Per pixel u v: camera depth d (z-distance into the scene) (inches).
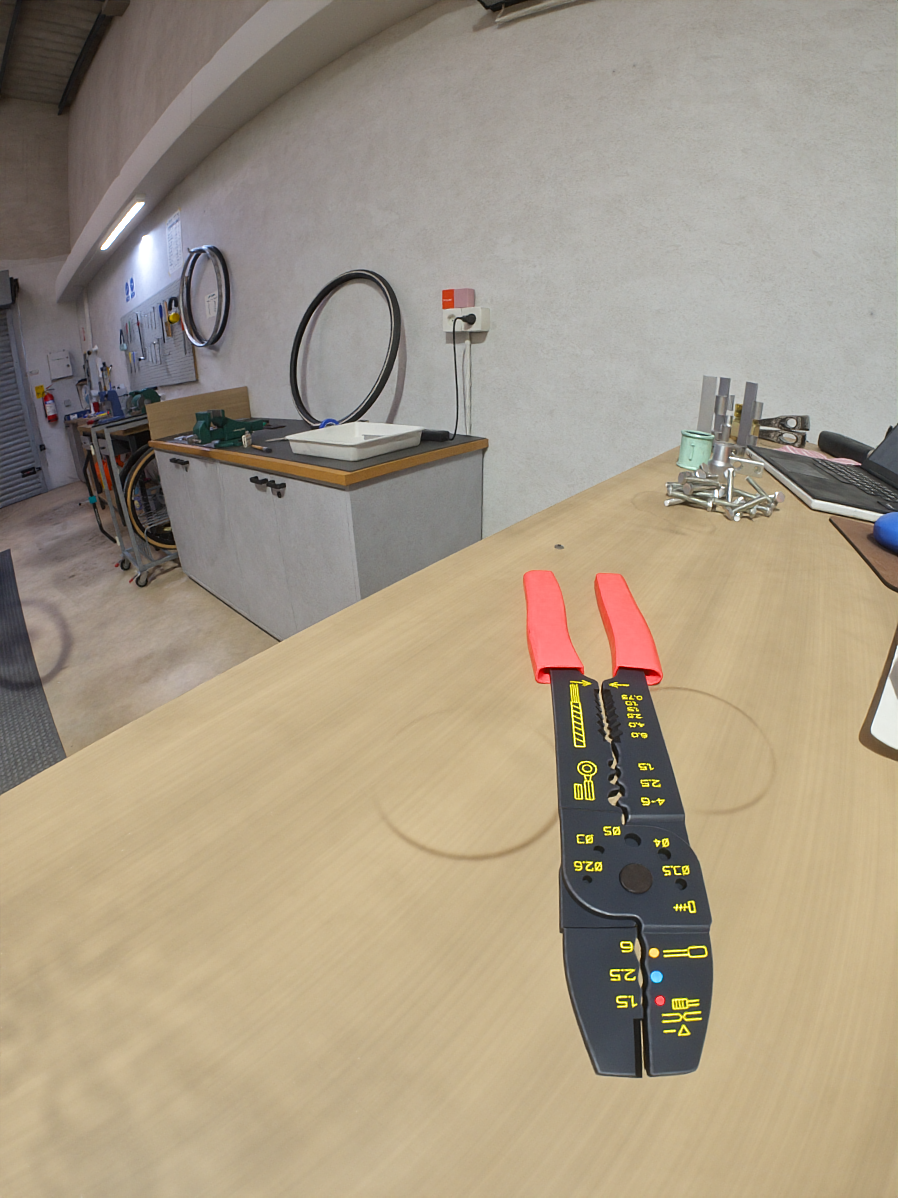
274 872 4.69
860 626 8.81
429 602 10.04
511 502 65.20
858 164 22.23
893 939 3.17
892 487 19.63
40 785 5.33
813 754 5.81
